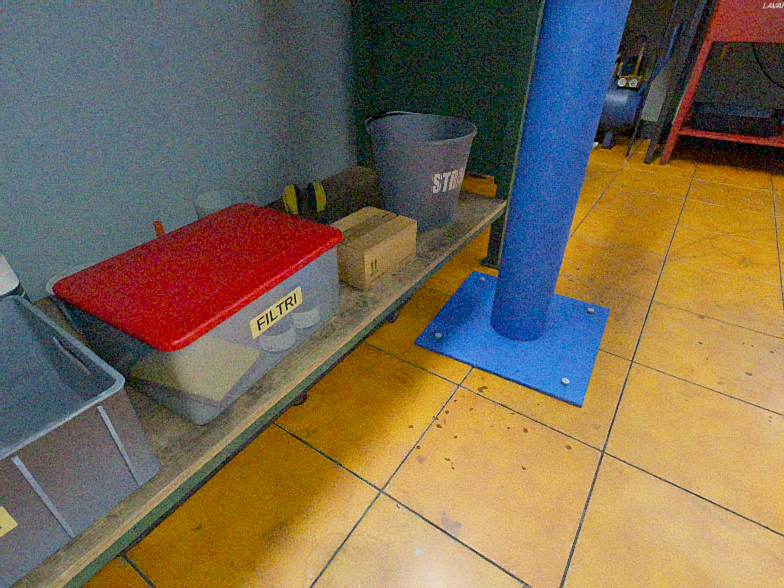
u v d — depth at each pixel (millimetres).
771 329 1288
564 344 1204
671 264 1592
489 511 827
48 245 964
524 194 1009
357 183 1539
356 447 939
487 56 1303
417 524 806
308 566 746
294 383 761
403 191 1166
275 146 1393
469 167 1497
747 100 2614
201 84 1131
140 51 993
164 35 1024
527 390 1079
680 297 1419
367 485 868
